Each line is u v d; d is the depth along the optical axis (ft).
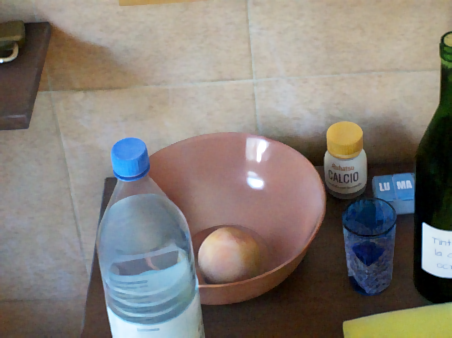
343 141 4.634
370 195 4.778
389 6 4.539
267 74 4.740
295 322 4.322
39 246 5.321
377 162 4.979
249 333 4.304
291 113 4.847
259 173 4.682
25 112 4.208
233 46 4.668
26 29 4.593
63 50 4.706
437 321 4.111
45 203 5.173
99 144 4.974
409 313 4.132
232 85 4.777
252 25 4.609
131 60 4.723
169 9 4.579
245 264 4.285
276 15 4.579
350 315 4.323
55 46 4.696
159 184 4.647
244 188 4.707
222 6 4.564
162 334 3.674
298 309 4.367
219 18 4.595
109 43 4.679
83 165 5.042
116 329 3.732
